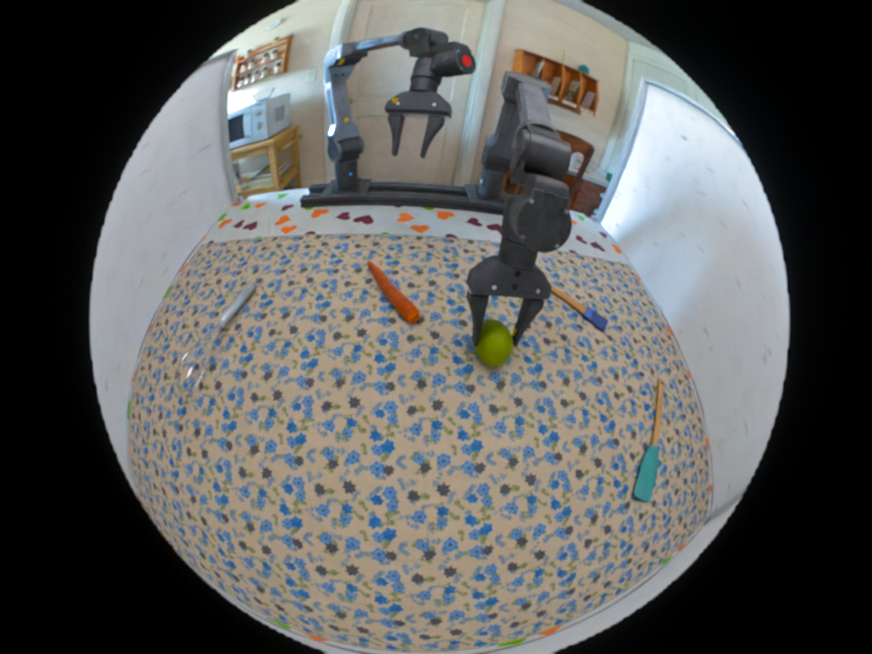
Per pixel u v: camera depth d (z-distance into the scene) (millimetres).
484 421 365
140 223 254
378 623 152
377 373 392
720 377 351
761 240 168
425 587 206
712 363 385
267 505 240
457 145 1759
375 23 856
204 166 464
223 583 91
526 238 249
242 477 253
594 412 386
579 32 741
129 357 257
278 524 227
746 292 266
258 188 1319
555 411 383
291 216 637
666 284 565
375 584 201
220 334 385
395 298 456
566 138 1134
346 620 144
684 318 499
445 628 156
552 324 496
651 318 559
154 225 319
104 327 142
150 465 176
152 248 333
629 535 240
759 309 217
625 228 725
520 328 393
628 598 118
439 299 499
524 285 341
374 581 204
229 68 260
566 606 166
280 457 288
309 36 767
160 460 200
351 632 125
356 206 686
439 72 314
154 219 312
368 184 706
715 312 384
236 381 341
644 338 509
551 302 533
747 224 217
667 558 166
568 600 175
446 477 310
